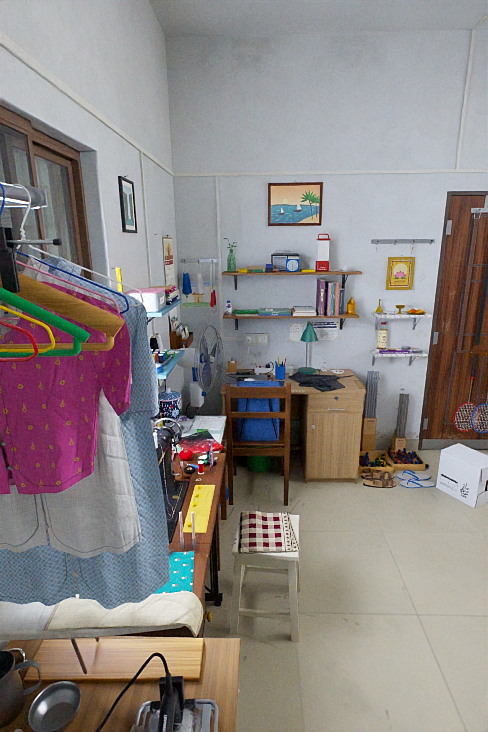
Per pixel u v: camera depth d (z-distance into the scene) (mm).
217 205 3078
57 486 677
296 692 1662
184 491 1687
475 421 3473
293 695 1651
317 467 3054
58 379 630
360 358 3385
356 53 2796
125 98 1988
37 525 797
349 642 1869
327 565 2318
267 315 3104
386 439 3571
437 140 2927
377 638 1887
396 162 2974
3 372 624
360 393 2869
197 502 1627
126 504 769
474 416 3498
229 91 2880
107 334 556
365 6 2469
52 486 679
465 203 3038
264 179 3030
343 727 1541
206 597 2047
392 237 3117
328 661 1785
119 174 1904
